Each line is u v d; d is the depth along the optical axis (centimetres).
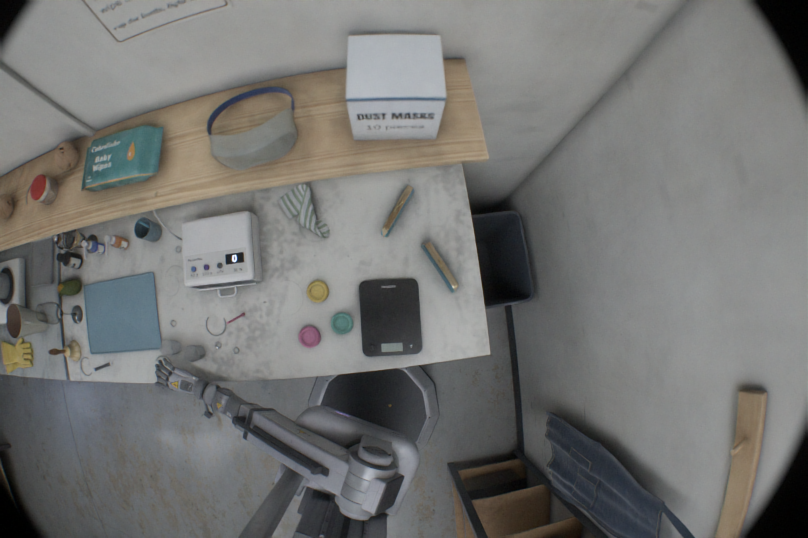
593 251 109.9
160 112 70.5
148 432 200.1
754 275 46.6
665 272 75.1
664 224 73.7
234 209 125.1
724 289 55.2
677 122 62.1
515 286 179.0
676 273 71.0
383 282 120.6
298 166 68.8
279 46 61.5
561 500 129.6
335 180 126.3
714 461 53.1
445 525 195.1
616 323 99.4
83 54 45.5
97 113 64.3
